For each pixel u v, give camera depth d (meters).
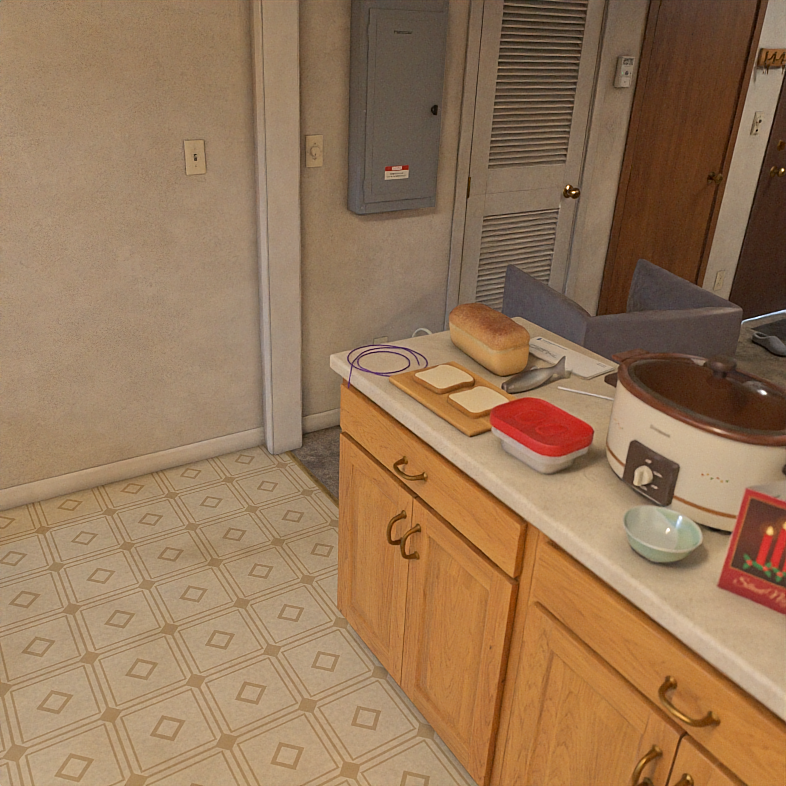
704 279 4.537
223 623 2.317
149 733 1.955
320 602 2.418
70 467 2.863
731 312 2.924
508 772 1.596
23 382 2.647
